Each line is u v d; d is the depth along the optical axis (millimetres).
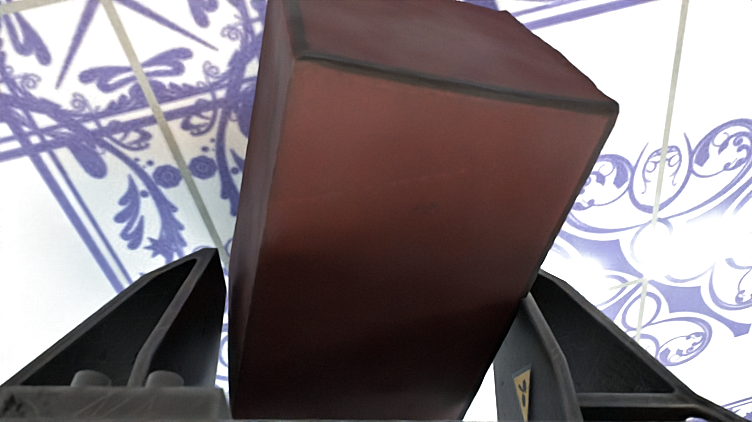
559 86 90
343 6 96
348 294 96
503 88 82
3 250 136
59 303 148
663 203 172
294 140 78
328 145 80
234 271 131
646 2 133
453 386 116
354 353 104
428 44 91
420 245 93
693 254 188
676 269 190
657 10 135
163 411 60
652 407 94
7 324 148
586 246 175
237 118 129
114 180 131
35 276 142
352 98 77
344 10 95
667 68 145
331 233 88
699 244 186
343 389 109
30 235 135
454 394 118
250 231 108
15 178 126
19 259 138
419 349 107
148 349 87
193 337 106
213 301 119
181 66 120
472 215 92
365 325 101
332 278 93
